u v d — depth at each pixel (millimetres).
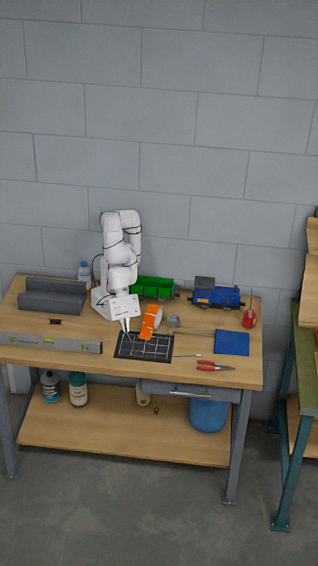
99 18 2351
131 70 2452
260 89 2437
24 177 2785
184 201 2763
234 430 3221
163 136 2597
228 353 2682
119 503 3069
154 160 2665
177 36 2357
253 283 2978
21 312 2861
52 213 2878
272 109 2478
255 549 2900
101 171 2724
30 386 3420
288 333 3131
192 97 2487
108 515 3015
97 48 2417
